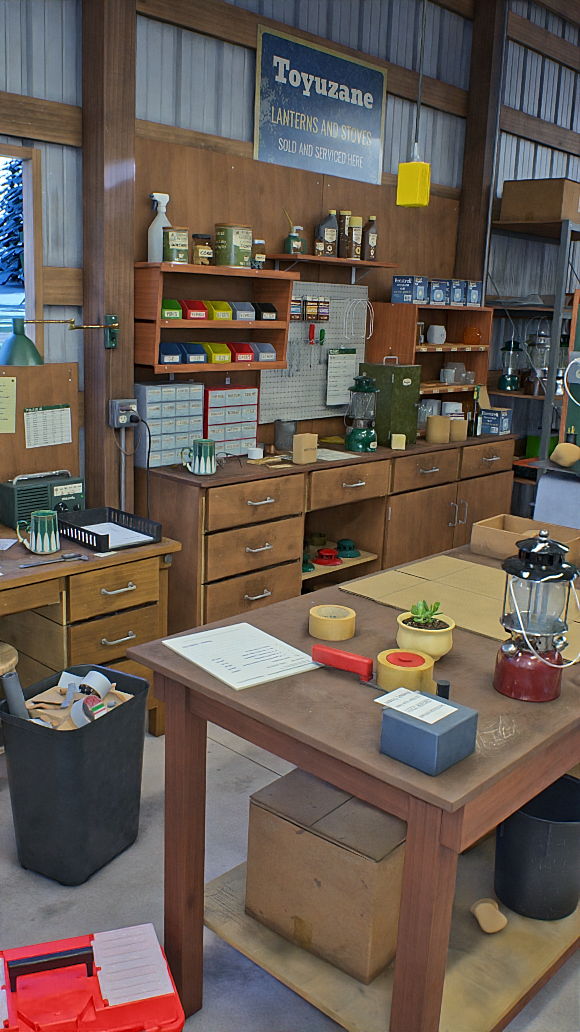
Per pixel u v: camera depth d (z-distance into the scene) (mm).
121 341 3398
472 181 5003
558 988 2129
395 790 1460
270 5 3835
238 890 2085
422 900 1436
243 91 3822
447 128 4923
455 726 1402
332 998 1764
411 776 1386
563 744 1591
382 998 1768
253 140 3940
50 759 2321
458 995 1783
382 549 4286
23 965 1714
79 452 3589
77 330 3451
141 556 3025
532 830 1962
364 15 4272
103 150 3183
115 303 3345
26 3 3059
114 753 2461
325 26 4098
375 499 4266
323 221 4201
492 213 5091
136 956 1900
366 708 1616
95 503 3535
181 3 3458
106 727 2403
